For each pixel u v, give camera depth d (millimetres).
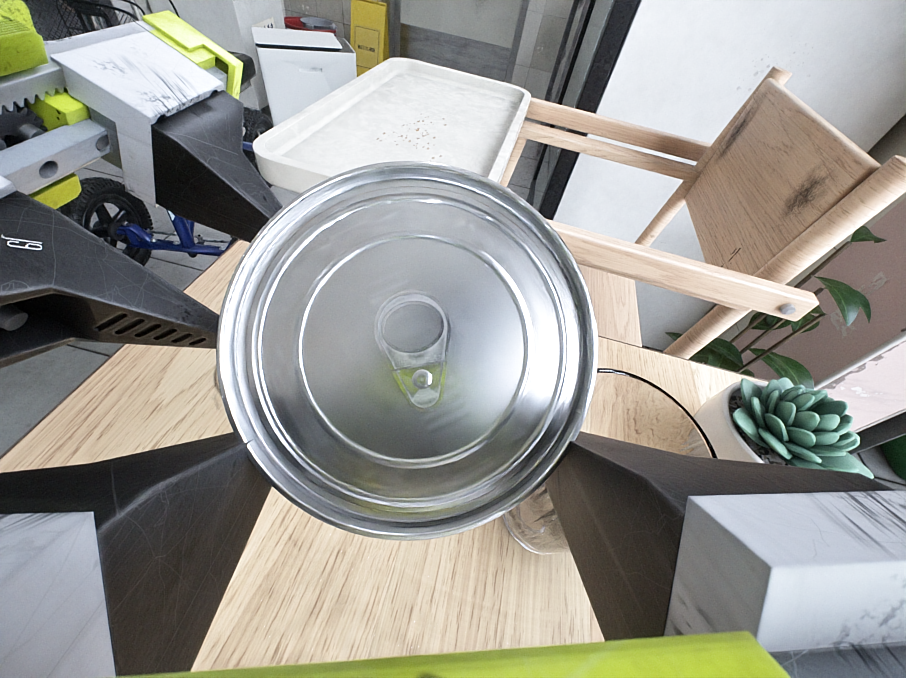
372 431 79
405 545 228
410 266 81
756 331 995
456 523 78
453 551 229
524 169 2211
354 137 481
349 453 79
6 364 95
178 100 122
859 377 750
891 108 713
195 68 133
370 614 204
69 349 1040
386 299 80
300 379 78
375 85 611
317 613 201
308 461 78
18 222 84
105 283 92
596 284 716
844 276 794
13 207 85
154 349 289
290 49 1645
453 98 632
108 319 97
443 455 80
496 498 82
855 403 806
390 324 80
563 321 83
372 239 80
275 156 382
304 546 220
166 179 130
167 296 101
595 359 80
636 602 55
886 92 698
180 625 53
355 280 79
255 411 77
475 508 82
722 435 247
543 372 83
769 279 391
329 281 79
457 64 2785
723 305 437
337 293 79
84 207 1025
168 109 118
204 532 59
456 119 572
